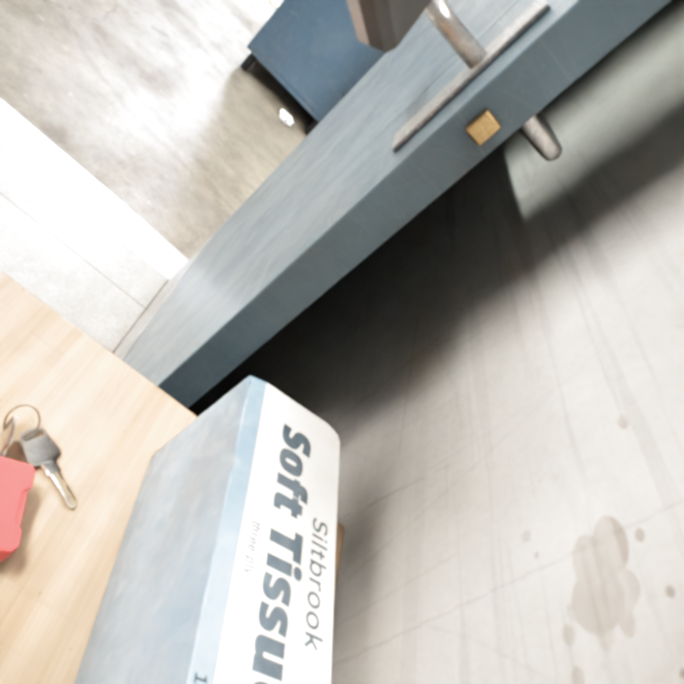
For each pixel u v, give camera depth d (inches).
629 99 27.95
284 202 33.54
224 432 13.35
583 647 12.27
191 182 81.09
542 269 23.60
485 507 17.14
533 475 16.57
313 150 41.08
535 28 16.45
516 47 16.63
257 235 32.75
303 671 10.56
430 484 19.78
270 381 40.72
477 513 17.22
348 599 18.99
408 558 18.16
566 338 19.54
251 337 22.31
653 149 23.34
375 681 15.87
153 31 98.28
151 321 47.56
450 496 18.61
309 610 11.42
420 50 33.10
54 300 53.49
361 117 32.94
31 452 13.81
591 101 31.22
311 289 20.80
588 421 16.37
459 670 14.14
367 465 23.64
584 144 28.37
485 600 14.95
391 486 21.41
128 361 39.93
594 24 15.28
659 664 10.96
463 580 15.93
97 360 16.86
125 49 88.15
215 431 13.78
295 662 10.54
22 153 60.70
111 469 15.28
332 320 39.43
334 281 20.51
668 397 14.89
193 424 15.14
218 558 10.61
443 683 14.23
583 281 20.96
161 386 24.29
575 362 18.41
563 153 29.50
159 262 66.89
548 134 19.11
